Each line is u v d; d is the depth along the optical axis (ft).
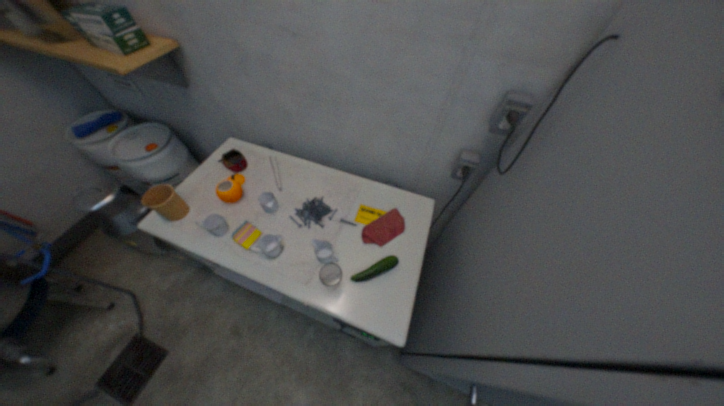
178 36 3.226
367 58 2.493
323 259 2.645
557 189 1.494
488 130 2.420
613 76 1.337
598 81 1.447
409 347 3.790
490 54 2.062
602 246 1.063
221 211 3.276
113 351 4.642
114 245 5.970
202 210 3.283
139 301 5.193
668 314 0.759
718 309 0.657
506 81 2.177
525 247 1.625
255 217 3.223
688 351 0.688
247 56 3.059
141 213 4.355
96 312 5.055
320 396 4.269
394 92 2.680
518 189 1.985
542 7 1.721
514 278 1.633
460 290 2.500
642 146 1.031
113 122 5.080
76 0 3.053
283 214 3.255
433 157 3.213
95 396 4.243
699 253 0.734
